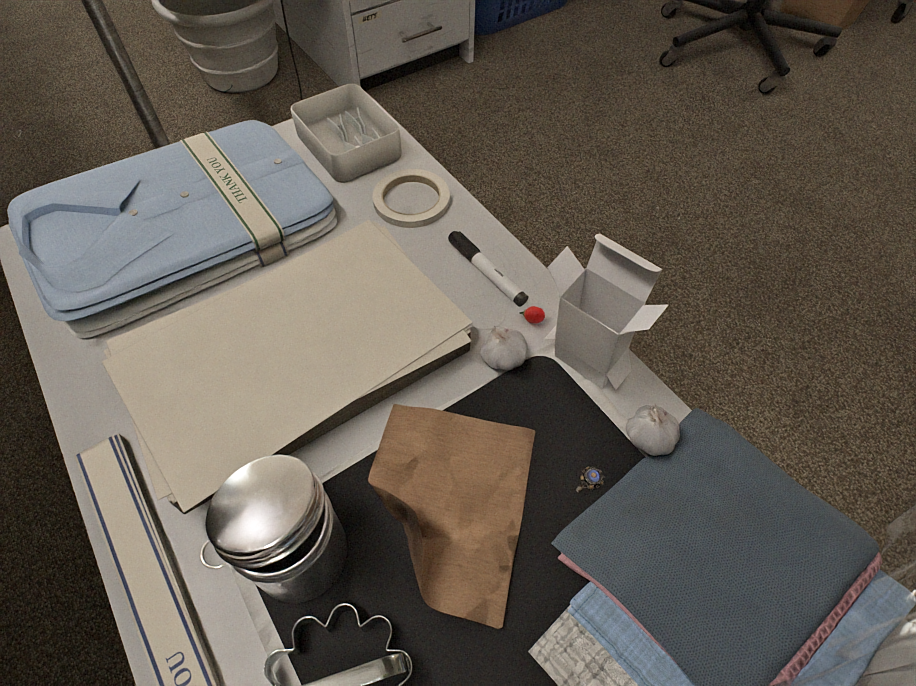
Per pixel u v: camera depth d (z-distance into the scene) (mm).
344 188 805
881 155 1659
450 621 490
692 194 1563
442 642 481
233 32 1635
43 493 1088
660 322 1319
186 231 681
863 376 1240
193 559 523
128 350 602
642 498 533
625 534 509
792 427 1171
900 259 1431
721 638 453
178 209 703
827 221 1506
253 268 721
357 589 504
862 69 1909
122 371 588
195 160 754
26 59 1927
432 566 510
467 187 1576
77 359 644
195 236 677
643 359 1263
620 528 515
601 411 604
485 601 488
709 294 1366
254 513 428
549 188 1575
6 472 1112
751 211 1526
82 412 607
